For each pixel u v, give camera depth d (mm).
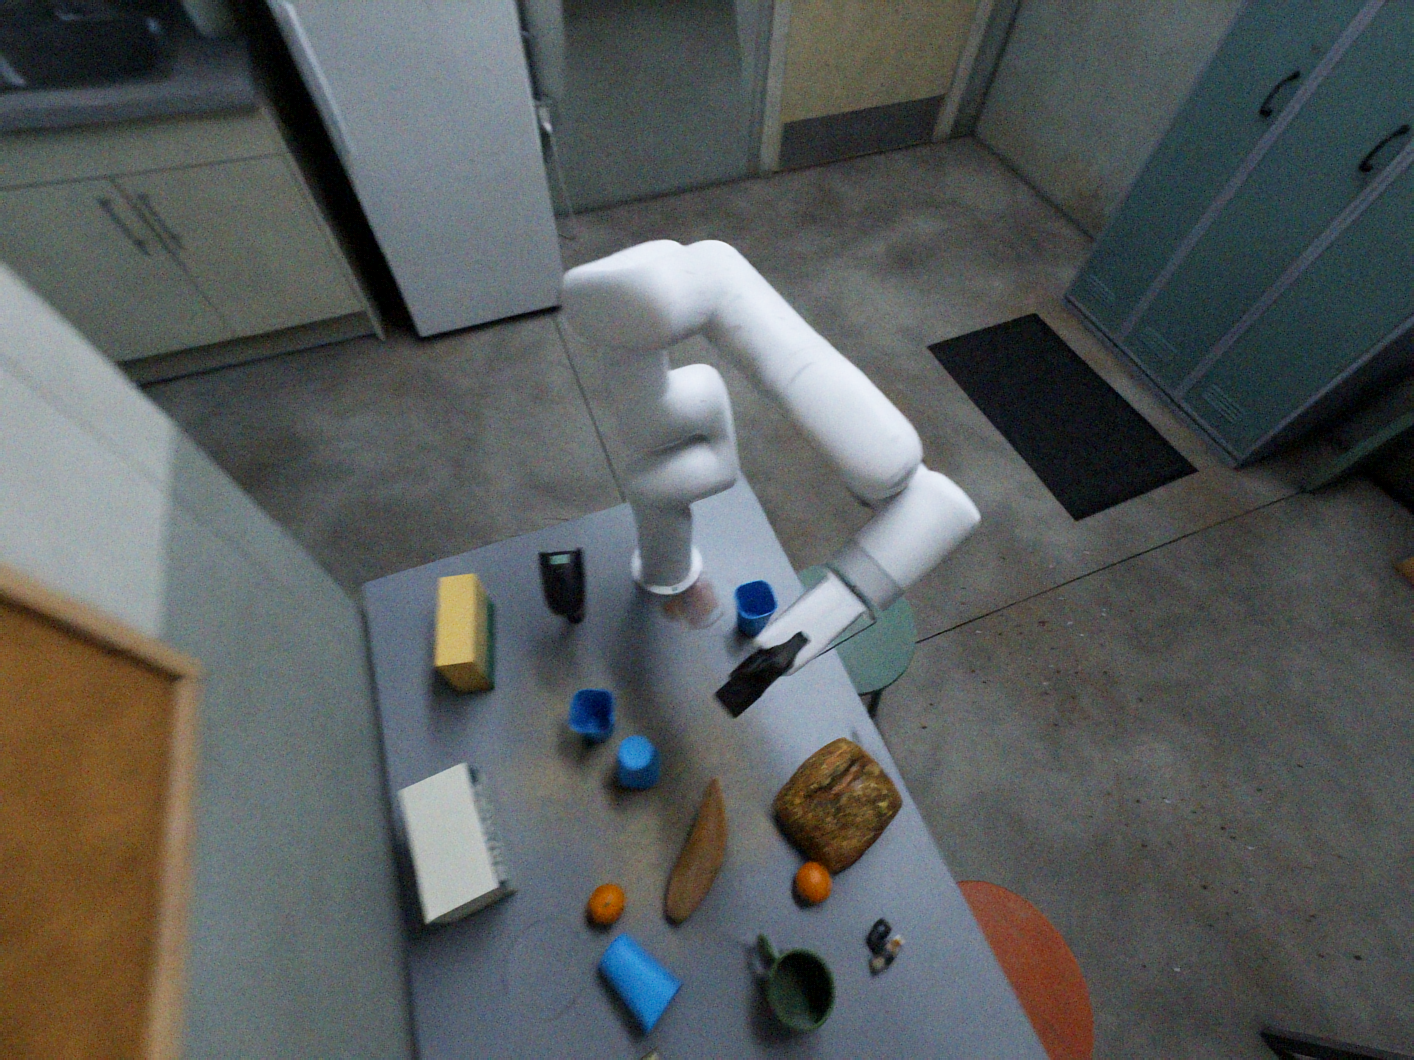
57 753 428
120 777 471
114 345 2171
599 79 2594
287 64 2207
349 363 2455
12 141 1698
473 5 1731
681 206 3059
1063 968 1089
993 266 2869
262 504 2101
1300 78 1803
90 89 1696
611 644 1105
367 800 901
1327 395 1970
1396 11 1615
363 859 833
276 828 666
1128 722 1785
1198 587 2020
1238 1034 1428
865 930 888
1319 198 1833
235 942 558
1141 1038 1416
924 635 1912
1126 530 2129
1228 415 2221
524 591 1154
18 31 1870
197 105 1729
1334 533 2141
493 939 871
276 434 2260
